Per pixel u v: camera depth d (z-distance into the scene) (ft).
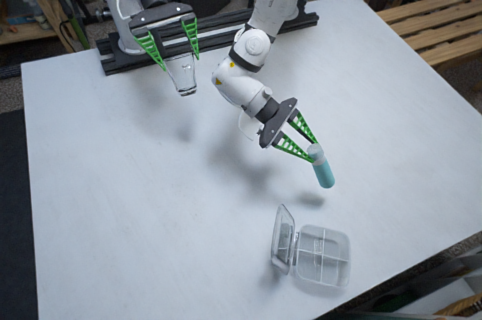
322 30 3.753
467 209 2.572
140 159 2.641
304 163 2.718
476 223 2.510
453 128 3.039
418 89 3.304
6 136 5.608
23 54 6.765
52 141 2.684
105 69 3.052
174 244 2.276
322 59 3.469
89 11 7.710
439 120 3.084
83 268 2.149
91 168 2.567
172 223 2.360
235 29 3.455
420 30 4.837
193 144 2.755
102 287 2.092
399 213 2.516
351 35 3.736
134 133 2.781
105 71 3.097
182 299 2.082
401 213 2.517
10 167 5.283
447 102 3.225
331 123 2.979
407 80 3.369
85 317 1.992
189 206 2.442
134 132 2.786
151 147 2.712
